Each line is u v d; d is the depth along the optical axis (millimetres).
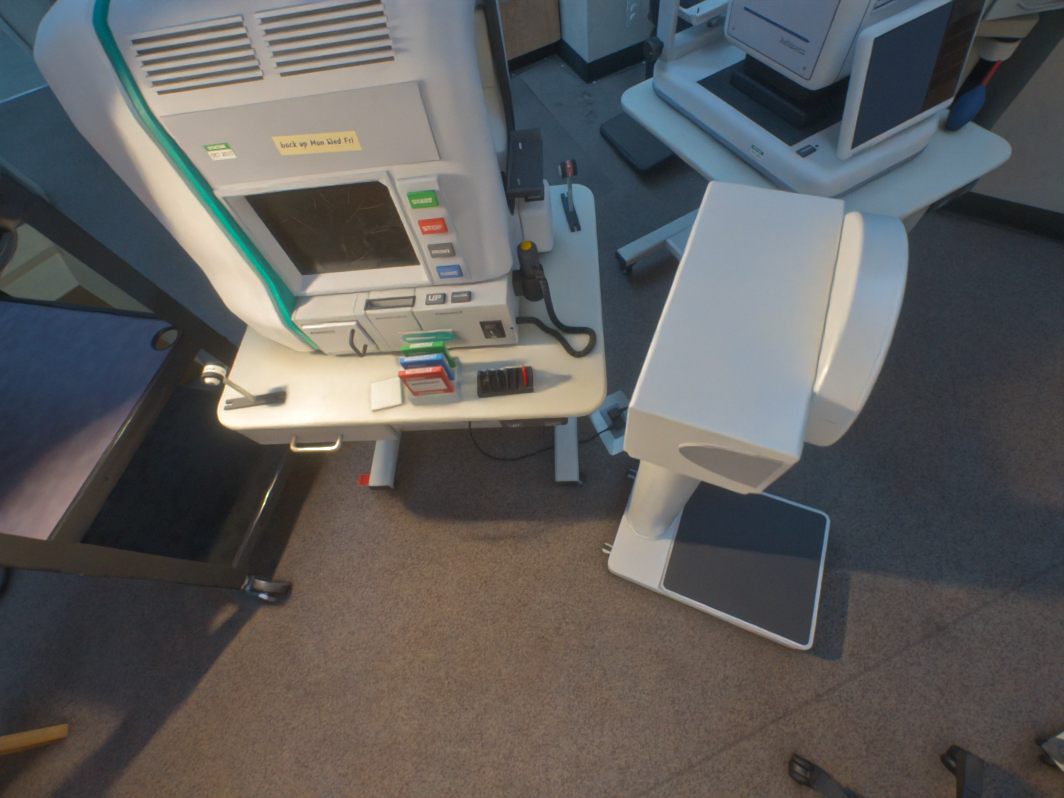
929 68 800
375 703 1242
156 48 519
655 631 1231
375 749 1194
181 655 1369
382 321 803
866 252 380
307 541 1479
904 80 793
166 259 2237
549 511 1418
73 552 875
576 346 856
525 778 1125
